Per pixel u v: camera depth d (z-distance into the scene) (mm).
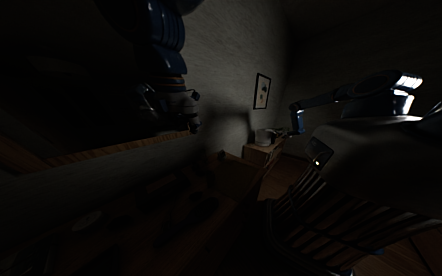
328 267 515
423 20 749
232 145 999
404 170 188
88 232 299
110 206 388
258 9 629
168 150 530
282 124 1817
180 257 245
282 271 615
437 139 170
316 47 1161
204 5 417
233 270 628
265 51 839
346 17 914
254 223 875
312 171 466
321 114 1383
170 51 133
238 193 418
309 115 1482
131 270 228
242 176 520
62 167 304
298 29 1032
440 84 800
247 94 872
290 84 1482
